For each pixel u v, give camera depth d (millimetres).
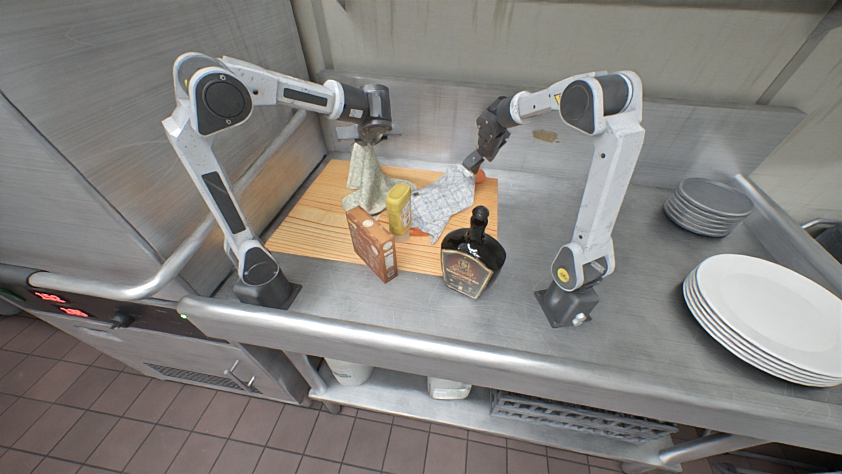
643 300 652
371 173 774
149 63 454
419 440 1193
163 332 767
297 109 807
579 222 493
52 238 507
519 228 804
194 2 509
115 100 418
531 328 597
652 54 760
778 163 898
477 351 484
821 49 705
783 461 1167
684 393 451
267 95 395
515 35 778
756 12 678
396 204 645
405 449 1171
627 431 909
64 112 369
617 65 788
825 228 1022
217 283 640
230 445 1166
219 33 563
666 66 773
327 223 795
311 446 1170
